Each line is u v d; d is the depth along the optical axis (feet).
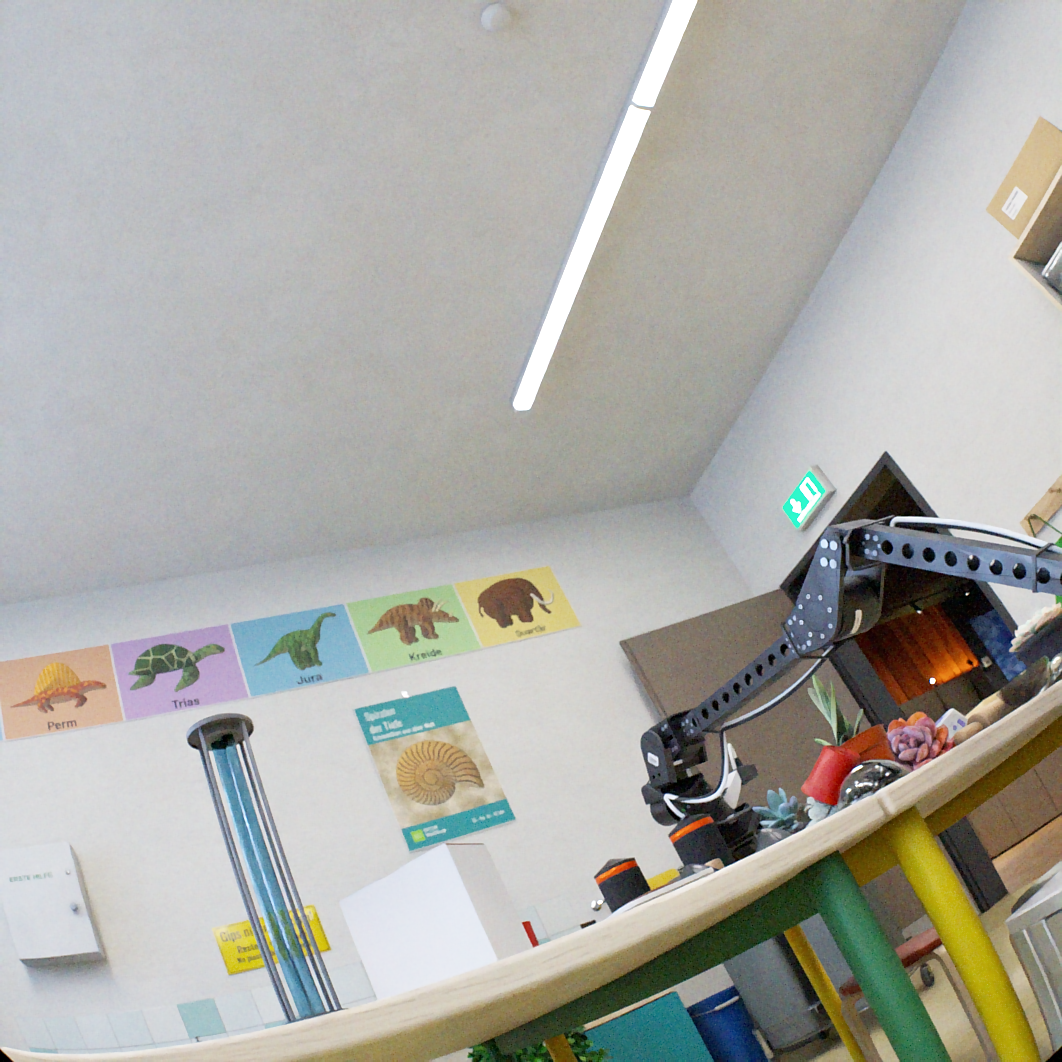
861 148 11.388
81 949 8.196
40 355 8.629
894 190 11.797
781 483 15.030
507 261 10.646
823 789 2.541
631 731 13.241
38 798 9.705
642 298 12.201
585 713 13.234
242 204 8.435
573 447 14.381
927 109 10.851
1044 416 10.263
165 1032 8.238
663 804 4.036
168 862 9.814
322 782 11.257
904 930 11.153
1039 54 8.681
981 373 11.091
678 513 16.912
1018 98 9.353
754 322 13.714
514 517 15.292
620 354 12.993
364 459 12.457
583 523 15.977
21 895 8.326
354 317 10.335
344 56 7.569
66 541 11.022
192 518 11.838
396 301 10.419
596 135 9.599
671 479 16.525
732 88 9.722
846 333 13.210
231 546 12.681
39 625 11.363
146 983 8.619
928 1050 1.734
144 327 9.061
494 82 8.506
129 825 9.955
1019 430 10.668
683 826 3.645
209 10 6.521
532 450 13.978
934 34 9.906
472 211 9.805
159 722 11.065
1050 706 2.580
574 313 11.887
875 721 13.661
